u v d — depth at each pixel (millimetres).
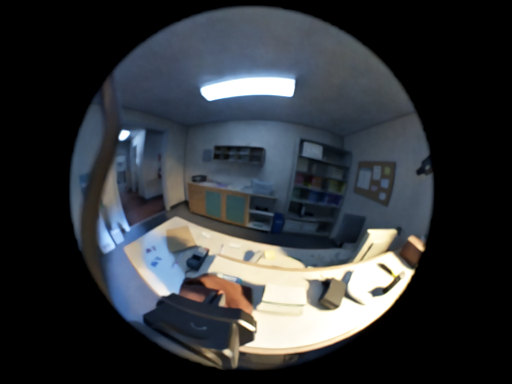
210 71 568
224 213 2039
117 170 2813
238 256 603
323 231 1910
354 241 826
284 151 1980
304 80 599
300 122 1688
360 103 478
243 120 1993
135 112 718
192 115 1661
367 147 897
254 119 1943
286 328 63
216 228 1939
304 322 67
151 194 2442
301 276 200
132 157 2277
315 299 119
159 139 2347
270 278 203
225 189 1901
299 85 705
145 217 1549
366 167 963
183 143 2334
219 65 500
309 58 292
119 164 2902
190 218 2088
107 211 524
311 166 1865
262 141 2026
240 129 2055
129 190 2578
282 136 1916
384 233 200
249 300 133
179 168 2412
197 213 2316
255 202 2339
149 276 237
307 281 180
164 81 480
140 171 2086
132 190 2613
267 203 2286
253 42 238
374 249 219
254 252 657
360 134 1010
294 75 571
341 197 1619
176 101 1008
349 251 535
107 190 546
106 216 487
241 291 146
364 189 1006
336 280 135
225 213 2034
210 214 2128
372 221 737
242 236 1820
